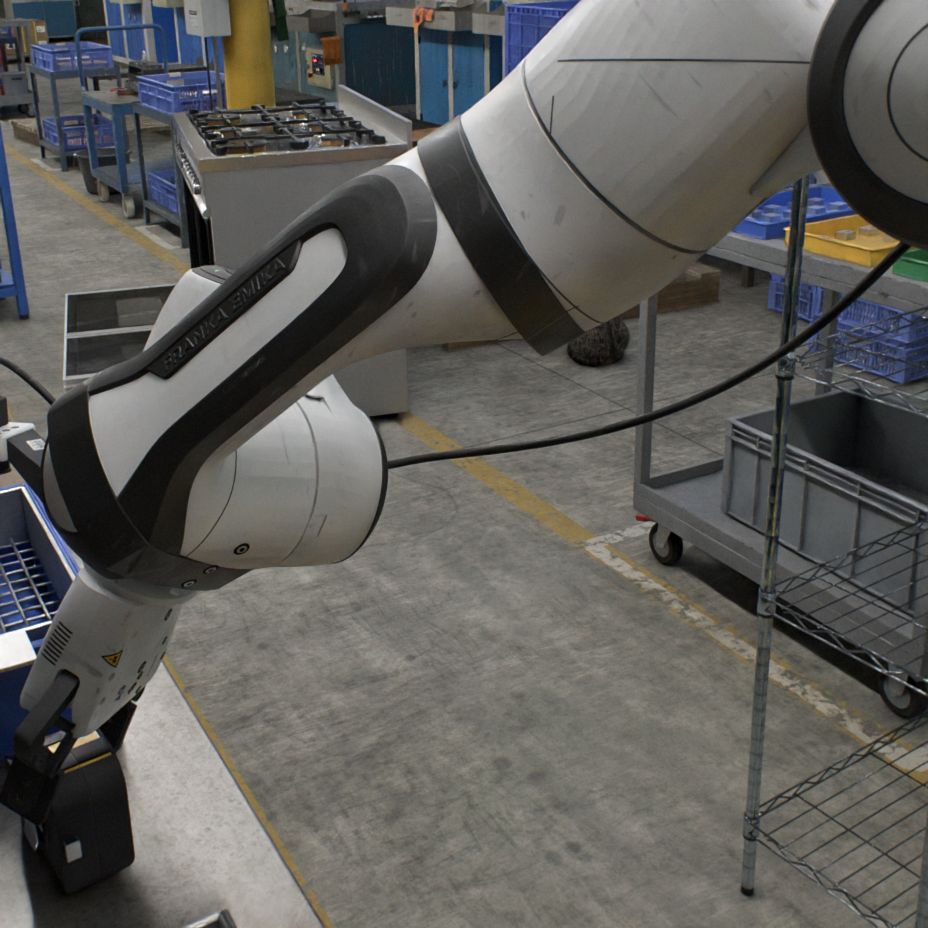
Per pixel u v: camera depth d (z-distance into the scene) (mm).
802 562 2517
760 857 1975
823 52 363
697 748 2234
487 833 2043
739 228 2537
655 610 2683
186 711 965
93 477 553
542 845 2013
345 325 491
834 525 2440
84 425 564
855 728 2277
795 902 1886
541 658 2522
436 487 3317
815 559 2498
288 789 2165
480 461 3469
